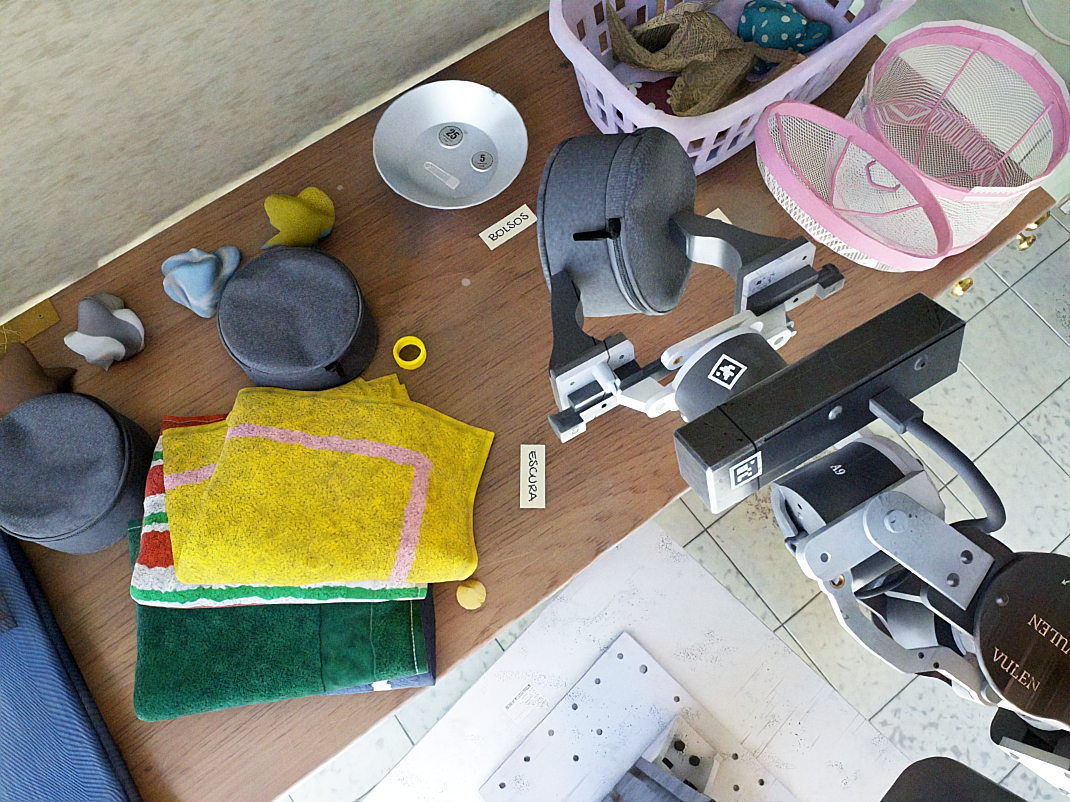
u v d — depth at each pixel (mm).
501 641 1311
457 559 561
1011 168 731
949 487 1410
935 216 581
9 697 538
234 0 577
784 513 362
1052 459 1431
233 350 591
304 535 533
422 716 1271
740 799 801
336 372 617
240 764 554
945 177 718
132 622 584
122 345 632
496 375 654
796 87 663
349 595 549
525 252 692
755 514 1389
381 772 1242
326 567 529
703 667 853
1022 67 647
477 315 672
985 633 316
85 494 554
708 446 307
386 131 707
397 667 538
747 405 316
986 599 318
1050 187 1035
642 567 888
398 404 613
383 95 759
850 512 331
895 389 318
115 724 561
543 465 628
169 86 600
